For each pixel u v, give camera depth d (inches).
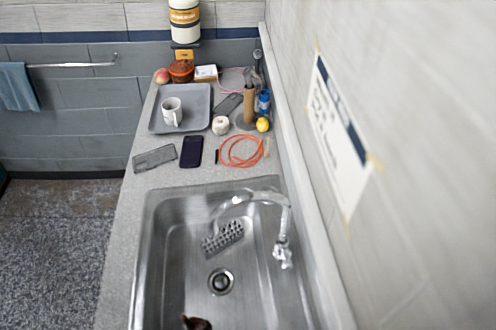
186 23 48.65
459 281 8.80
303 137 30.60
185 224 36.80
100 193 62.23
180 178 37.15
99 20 49.79
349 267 18.41
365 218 16.42
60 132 57.18
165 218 34.77
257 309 28.38
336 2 21.26
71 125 57.21
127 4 50.06
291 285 26.82
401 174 13.10
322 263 20.55
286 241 30.21
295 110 34.04
